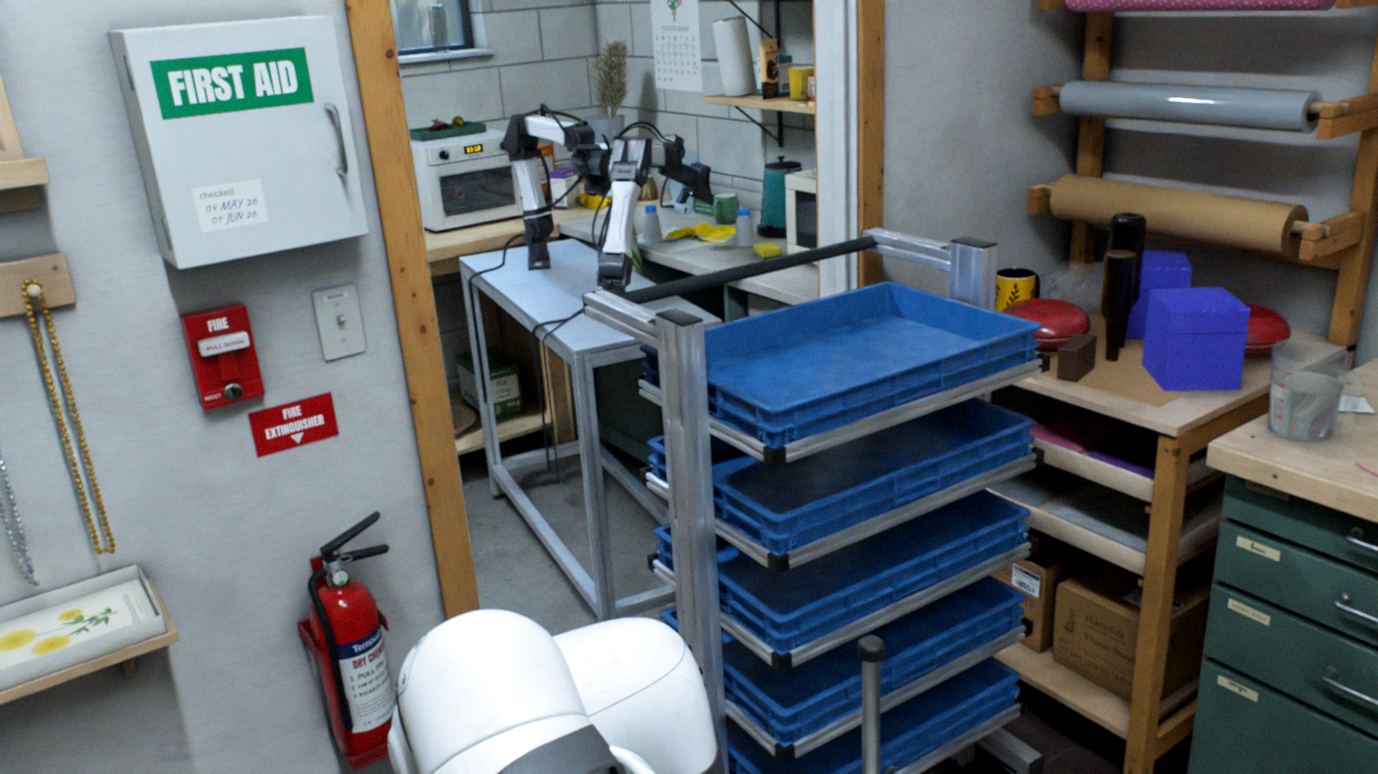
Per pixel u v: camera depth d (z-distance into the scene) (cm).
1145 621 210.8
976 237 259.9
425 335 181.8
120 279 154.0
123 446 160.0
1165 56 248.3
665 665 59.1
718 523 180.9
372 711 182.2
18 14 139.1
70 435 155.5
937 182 247.0
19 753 162.8
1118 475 209.4
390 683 186.1
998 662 220.9
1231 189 243.6
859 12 219.5
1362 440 183.9
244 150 148.1
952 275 207.6
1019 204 266.0
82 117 146.1
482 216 385.1
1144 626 211.3
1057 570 244.7
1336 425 190.1
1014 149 259.6
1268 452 181.8
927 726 203.9
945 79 239.8
